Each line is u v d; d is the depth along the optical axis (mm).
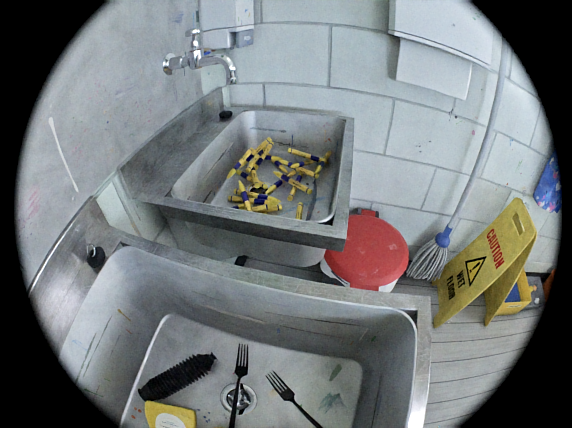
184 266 318
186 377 346
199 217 400
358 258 758
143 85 388
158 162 487
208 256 626
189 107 563
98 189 339
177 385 331
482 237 809
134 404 300
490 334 806
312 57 632
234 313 374
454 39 381
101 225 345
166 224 571
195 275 325
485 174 697
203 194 556
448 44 398
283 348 432
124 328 341
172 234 602
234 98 775
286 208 583
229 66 422
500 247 675
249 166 644
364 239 810
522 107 474
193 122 589
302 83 695
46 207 223
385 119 703
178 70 481
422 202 862
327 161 705
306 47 614
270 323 365
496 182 696
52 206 236
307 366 405
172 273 344
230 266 320
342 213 389
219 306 372
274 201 583
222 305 366
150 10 310
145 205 482
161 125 482
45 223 223
